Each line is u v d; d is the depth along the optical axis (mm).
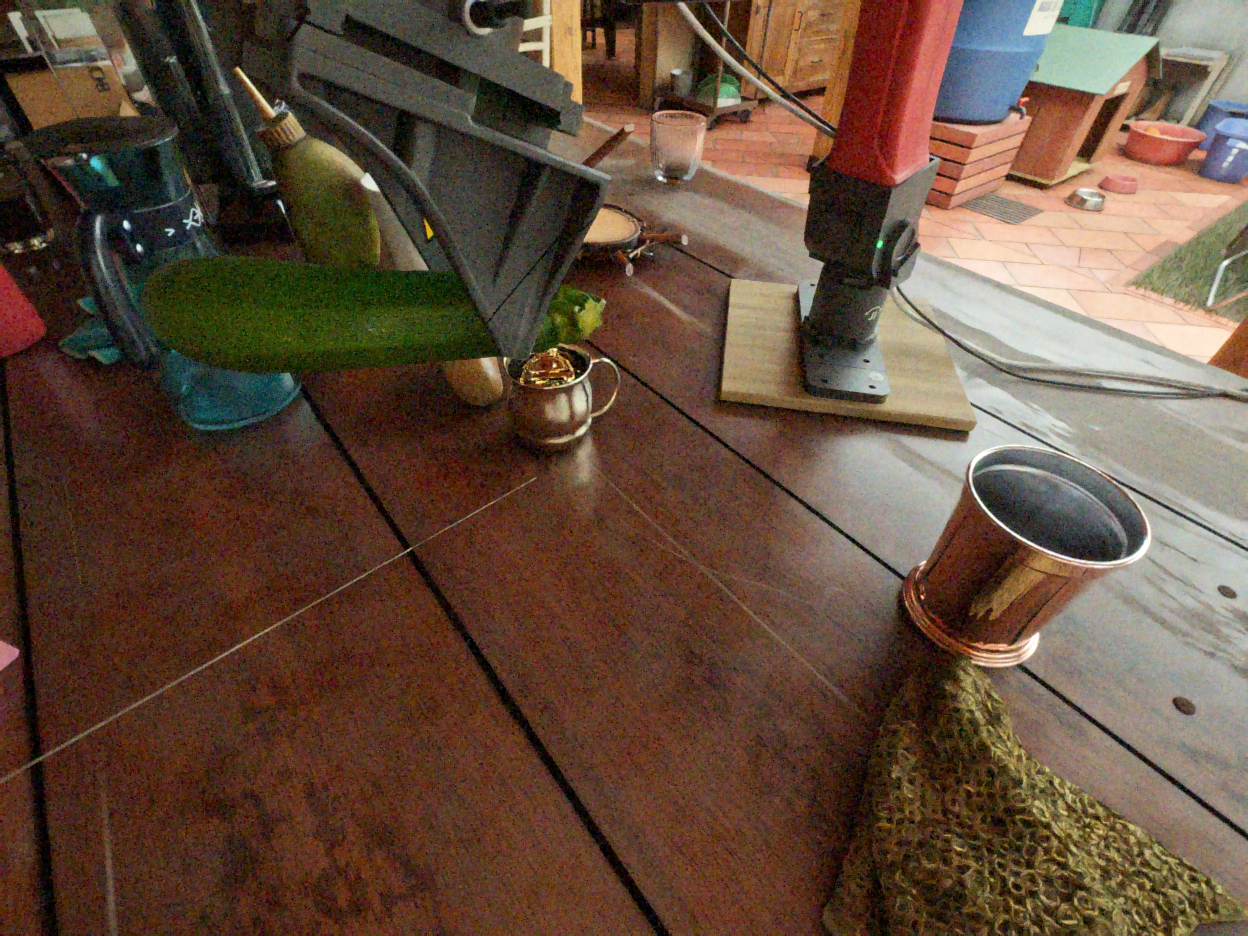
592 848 274
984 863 245
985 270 2530
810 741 311
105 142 350
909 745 293
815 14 4139
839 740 312
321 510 417
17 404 490
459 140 188
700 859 271
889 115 397
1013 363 567
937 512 433
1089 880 234
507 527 410
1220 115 3806
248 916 252
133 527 401
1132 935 227
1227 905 261
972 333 616
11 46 1558
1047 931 225
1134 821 288
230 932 248
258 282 242
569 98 201
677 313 629
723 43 3554
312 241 629
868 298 514
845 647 351
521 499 429
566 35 2489
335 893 259
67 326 576
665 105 4306
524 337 241
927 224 2880
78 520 404
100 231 342
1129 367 578
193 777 290
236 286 241
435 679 330
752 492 441
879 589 381
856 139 421
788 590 379
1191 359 592
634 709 320
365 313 244
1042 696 332
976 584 313
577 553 395
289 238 727
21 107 722
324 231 625
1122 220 2993
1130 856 273
